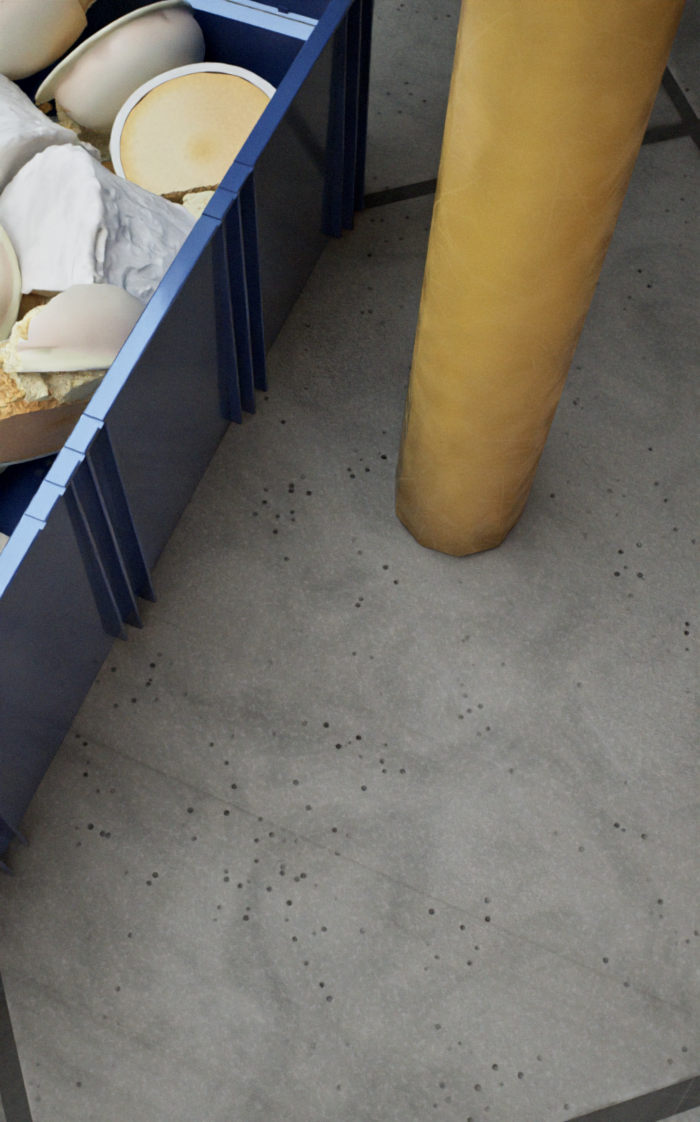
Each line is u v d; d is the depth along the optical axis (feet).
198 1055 1.680
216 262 1.671
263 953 1.733
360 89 1.967
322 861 1.782
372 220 2.231
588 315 2.143
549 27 1.077
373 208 2.243
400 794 1.819
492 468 1.718
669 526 1.982
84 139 2.085
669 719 1.856
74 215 1.659
